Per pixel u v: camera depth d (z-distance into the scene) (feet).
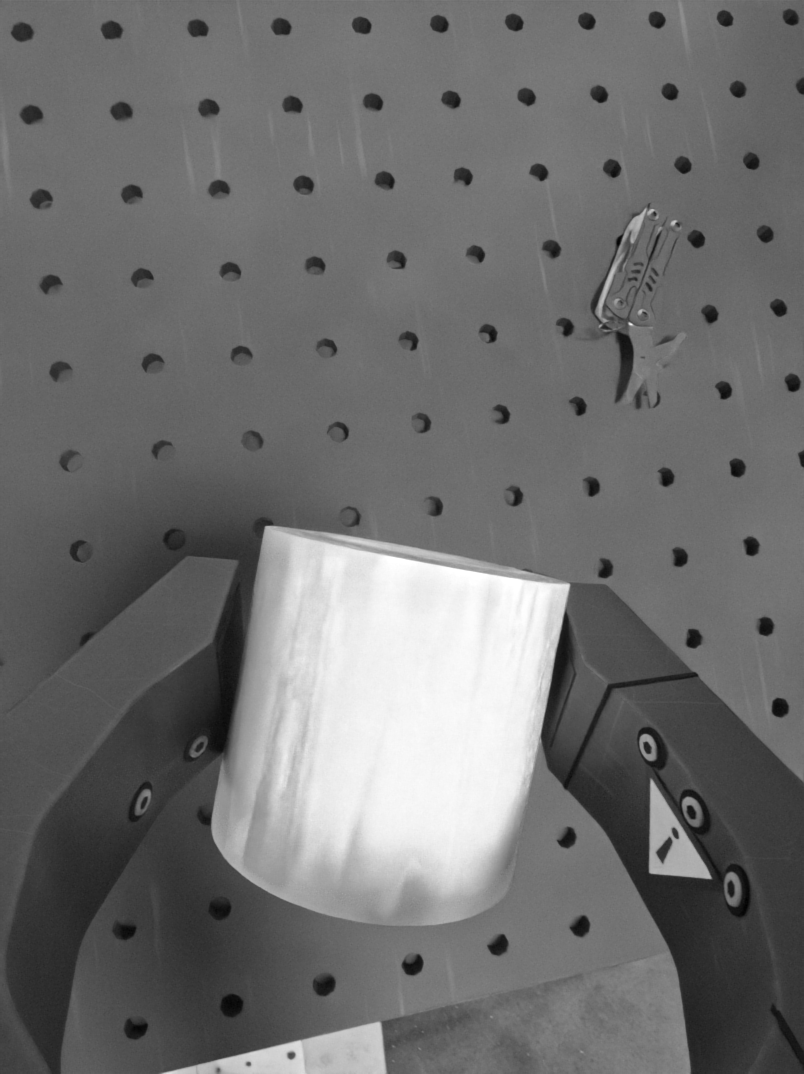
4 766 0.254
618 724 0.319
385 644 0.297
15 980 0.208
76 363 1.258
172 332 1.287
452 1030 3.835
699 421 1.422
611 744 0.327
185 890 1.207
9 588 1.209
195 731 0.336
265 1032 1.205
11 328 1.247
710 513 1.407
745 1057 0.215
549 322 1.394
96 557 1.234
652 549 1.383
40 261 1.265
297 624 0.313
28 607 1.211
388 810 0.299
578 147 1.437
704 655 1.379
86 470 1.244
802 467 1.446
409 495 1.323
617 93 1.461
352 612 0.300
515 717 0.321
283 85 1.359
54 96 1.294
